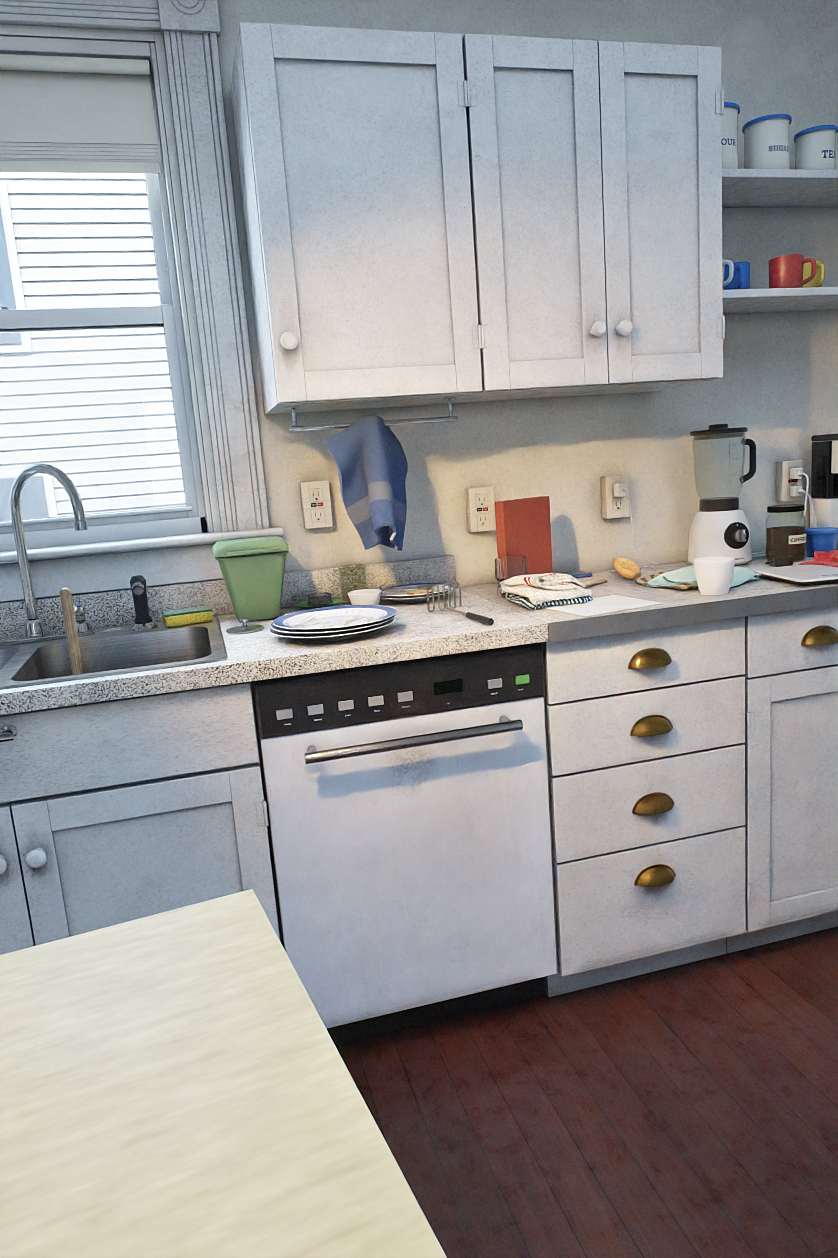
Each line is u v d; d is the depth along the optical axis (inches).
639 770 73.26
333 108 68.55
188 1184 25.69
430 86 70.22
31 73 73.81
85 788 61.26
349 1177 25.50
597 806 72.75
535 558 85.78
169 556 82.16
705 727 74.30
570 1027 74.08
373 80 68.99
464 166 71.69
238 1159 26.49
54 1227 24.55
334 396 72.01
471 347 74.39
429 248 72.36
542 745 70.44
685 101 76.08
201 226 78.02
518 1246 53.92
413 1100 66.98
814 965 80.12
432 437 87.65
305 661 63.09
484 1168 60.05
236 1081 29.92
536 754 70.43
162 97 76.10
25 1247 23.97
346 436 75.28
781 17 90.07
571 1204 56.64
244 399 81.49
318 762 63.31
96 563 80.52
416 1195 58.26
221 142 77.32
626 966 80.12
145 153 77.28
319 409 81.51
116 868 63.12
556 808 71.73
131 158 77.09
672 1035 72.10
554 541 93.12
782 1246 52.57
